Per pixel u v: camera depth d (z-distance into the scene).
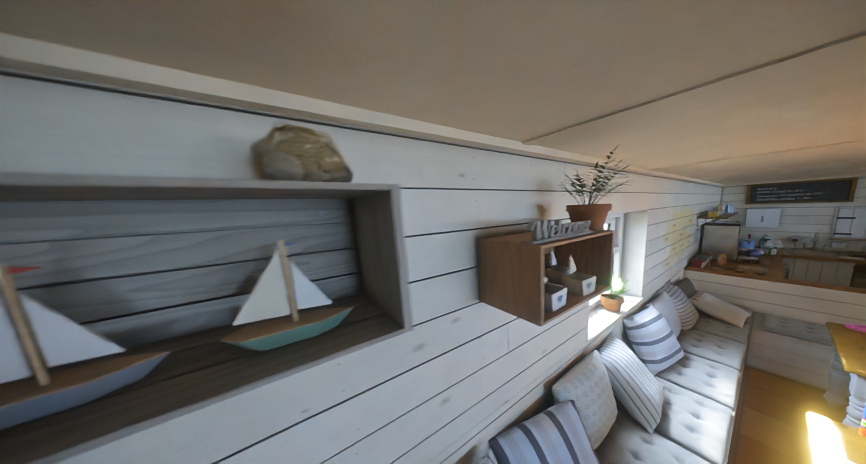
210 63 0.292
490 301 0.669
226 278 0.359
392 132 0.504
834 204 2.966
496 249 0.621
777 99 0.492
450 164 0.602
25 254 0.260
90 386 0.213
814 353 1.710
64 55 0.253
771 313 2.105
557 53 0.307
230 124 0.356
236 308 0.370
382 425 0.558
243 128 0.365
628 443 1.001
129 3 0.209
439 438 0.671
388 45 0.277
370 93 0.383
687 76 0.382
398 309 0.341
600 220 0.716
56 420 0.199
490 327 0.755
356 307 0.411
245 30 0.245
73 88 0.275
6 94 0.252
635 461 0.939
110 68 0.271
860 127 0.743
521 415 0.912
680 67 0.355
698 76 0.383
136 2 0.208
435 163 0.575
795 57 0.336
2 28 0.227
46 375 0.210
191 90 0.309
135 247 0.305
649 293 1.819
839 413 1.519
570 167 0.950
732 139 0.811
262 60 0.291
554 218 0.916
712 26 0.274
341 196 0.383
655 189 1.652
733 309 1.981
